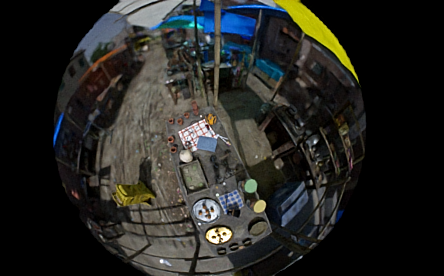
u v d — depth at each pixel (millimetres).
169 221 1124
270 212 806
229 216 633
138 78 3739
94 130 2014
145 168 1632
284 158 1666
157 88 2969
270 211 806
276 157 1692
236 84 2668
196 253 577
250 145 1863
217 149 969
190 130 1080
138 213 1100
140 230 860
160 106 2474
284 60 2935
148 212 1162
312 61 2340
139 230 852
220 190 769
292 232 251
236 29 1064
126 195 758
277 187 1273
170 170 1642
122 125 2207
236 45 3442
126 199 743
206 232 546
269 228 489
